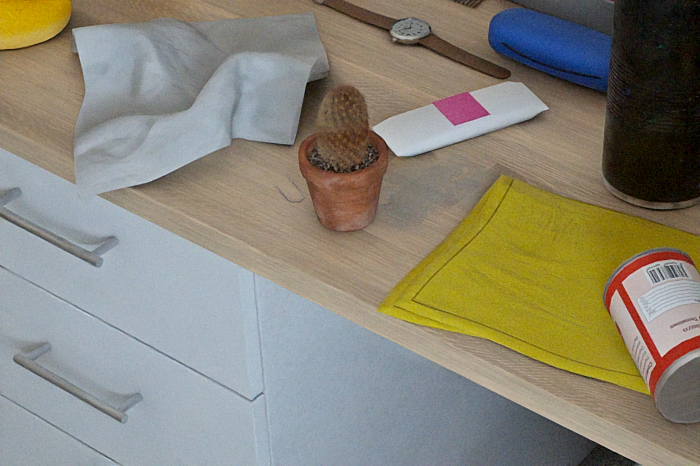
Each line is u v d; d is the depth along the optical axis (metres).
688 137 1.481
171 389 1.760
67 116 1.648
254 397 1.683
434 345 1.416
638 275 1.340
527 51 1.669
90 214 1.683
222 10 1.783
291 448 1.769
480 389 2.049
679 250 1.359
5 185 1.750
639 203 1.527
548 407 1.370
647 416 1.338
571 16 1.744
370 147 1.501
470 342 1.404
